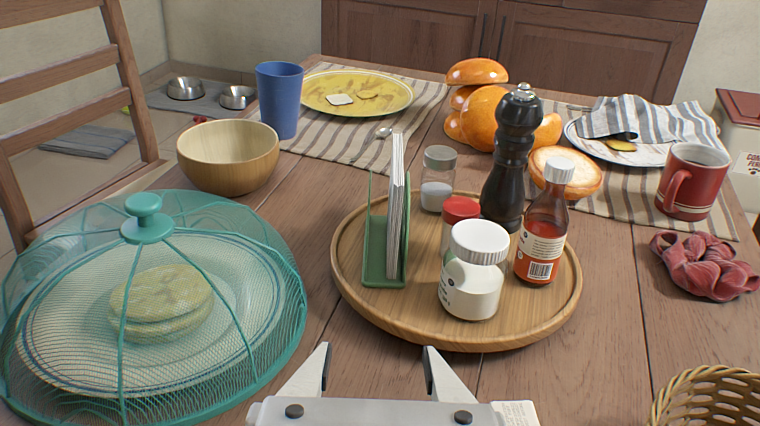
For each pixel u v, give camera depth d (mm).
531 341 628
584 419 580
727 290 734
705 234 803
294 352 625
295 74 1016
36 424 536
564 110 1212
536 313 655
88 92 2694
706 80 2601
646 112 1142
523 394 600
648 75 2230
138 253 563
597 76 2276
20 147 1221
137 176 1468
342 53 2493
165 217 606
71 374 557
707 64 2568
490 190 757
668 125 1136
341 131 1066
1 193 1200
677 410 598
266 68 1008
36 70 1223
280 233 799
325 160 977
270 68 1013
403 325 617
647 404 601
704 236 797
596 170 918
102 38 2715
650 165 992
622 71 2245
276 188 895
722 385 546
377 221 772
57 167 2350
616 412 590
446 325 629
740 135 2255
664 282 767
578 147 1028
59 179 2279
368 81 1254
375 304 649
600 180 900
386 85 1240
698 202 866
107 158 2420
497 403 460
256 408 220
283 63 1016
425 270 704
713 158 892
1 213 2075
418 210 812
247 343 558
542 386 610
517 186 748
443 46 2366
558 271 720
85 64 1320
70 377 554
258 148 932
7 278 579
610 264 791
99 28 2685
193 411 558
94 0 1319
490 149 1021
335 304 691
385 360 624
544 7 2200
